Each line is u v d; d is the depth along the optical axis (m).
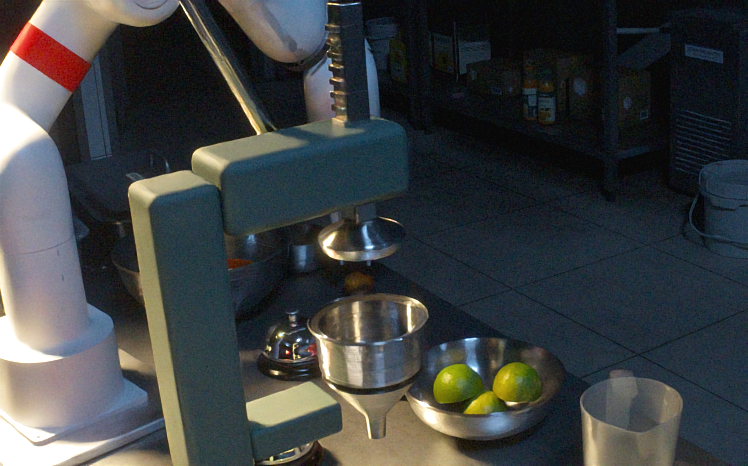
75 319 0.974
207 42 0.609
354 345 0.642
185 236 0.571
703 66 3.863
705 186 3.514
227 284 0.593
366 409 0.681
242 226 0.583
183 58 7.767
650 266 3.507
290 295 1.271
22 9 3.339
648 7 4.612
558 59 4.637
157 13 0.938
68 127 3.055
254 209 0.585
